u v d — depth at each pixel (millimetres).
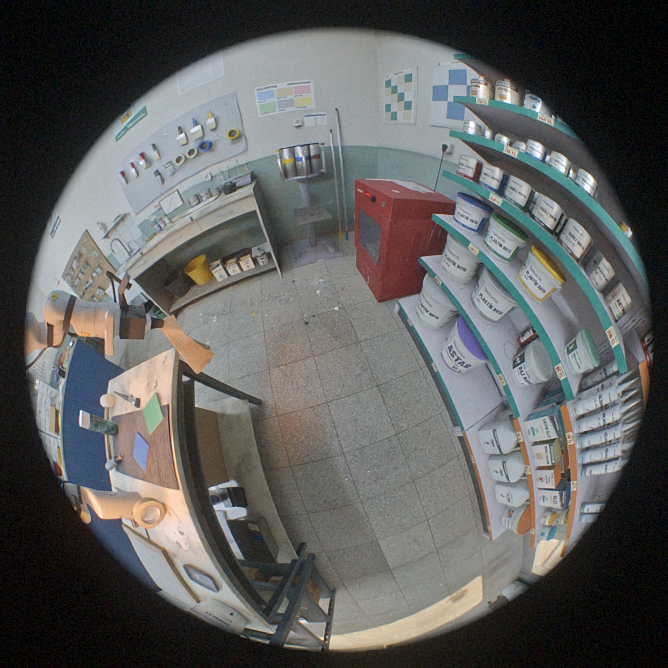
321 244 1807
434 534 554
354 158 1185
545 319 346
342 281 1549
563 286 324
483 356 695
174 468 247
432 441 893
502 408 801
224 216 916
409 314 1178
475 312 707
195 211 828
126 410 306
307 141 933
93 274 630
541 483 246
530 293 381
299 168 926
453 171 635
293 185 1315
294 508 727
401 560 473
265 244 1693
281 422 1002
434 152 647
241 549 360
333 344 1250
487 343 631
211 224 916
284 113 608
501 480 510
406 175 1034
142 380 368
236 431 792
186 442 391
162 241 788
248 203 914
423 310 1043
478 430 766
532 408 470
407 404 1023
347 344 1245
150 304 1360
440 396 1026
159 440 276
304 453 908
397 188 767
